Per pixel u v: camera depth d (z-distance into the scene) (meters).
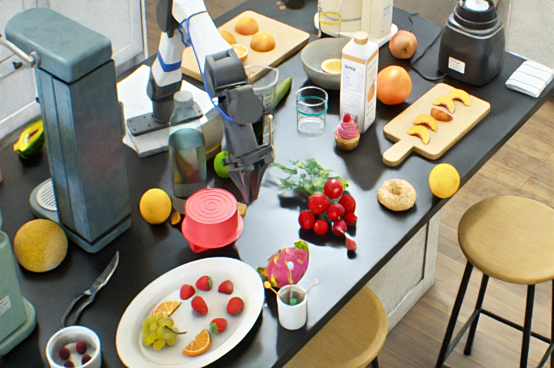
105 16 4.001
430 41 2.837
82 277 1.931
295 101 2.523
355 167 2.317
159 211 2.045
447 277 3.436
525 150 4.102
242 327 1.839
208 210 1.990
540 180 3.942
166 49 2.150
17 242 1.914
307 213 2.103
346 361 2.187
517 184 3.907
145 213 2.047
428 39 2.845
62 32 1.818
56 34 1.810
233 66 1.921
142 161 2.263
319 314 1.919
